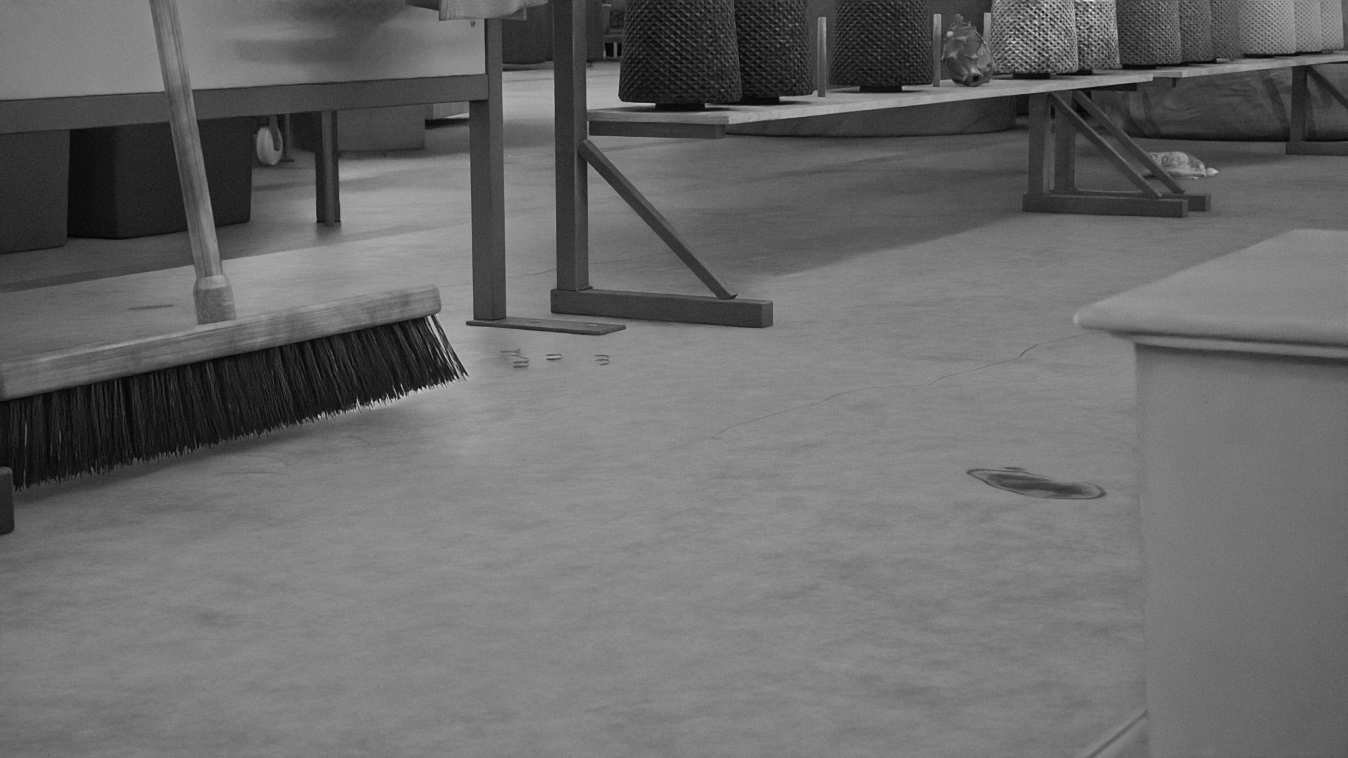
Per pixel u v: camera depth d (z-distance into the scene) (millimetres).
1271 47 4978
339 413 2201
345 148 6087
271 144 5549
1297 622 846
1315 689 847
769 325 2818
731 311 2819
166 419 1979
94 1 2233
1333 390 824
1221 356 841
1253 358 835
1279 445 837
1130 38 4316
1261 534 846
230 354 2037
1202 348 843
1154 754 891
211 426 2047
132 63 2283
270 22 2455
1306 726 852
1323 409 827
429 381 2269
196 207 2052
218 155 4073
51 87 2193
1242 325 822
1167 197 4280
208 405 2017
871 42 3370
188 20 2347
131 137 3871
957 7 6547
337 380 2187
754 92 3033
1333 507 832
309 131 6194
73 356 1877
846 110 3089
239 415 2074
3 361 1827
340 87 2557
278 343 2090
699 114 2839
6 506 1742
